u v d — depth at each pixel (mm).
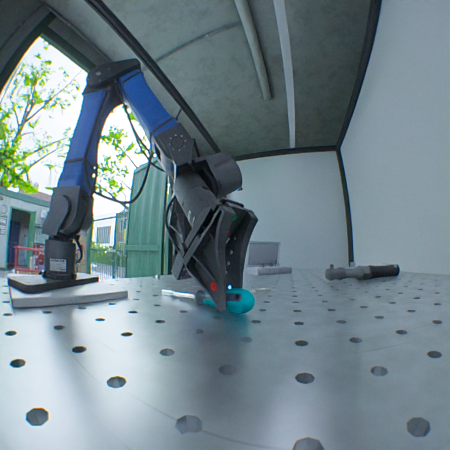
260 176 1256
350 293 279
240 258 255
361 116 623
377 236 622
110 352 97
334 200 1048
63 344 83
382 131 473
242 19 726
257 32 842
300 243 1098
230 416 58
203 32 848
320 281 479
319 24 685
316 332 145
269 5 637
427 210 285
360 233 826
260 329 169
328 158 1092
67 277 209
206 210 228
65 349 78
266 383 82
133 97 274
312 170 1126
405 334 88
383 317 140
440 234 233
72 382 53
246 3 619
